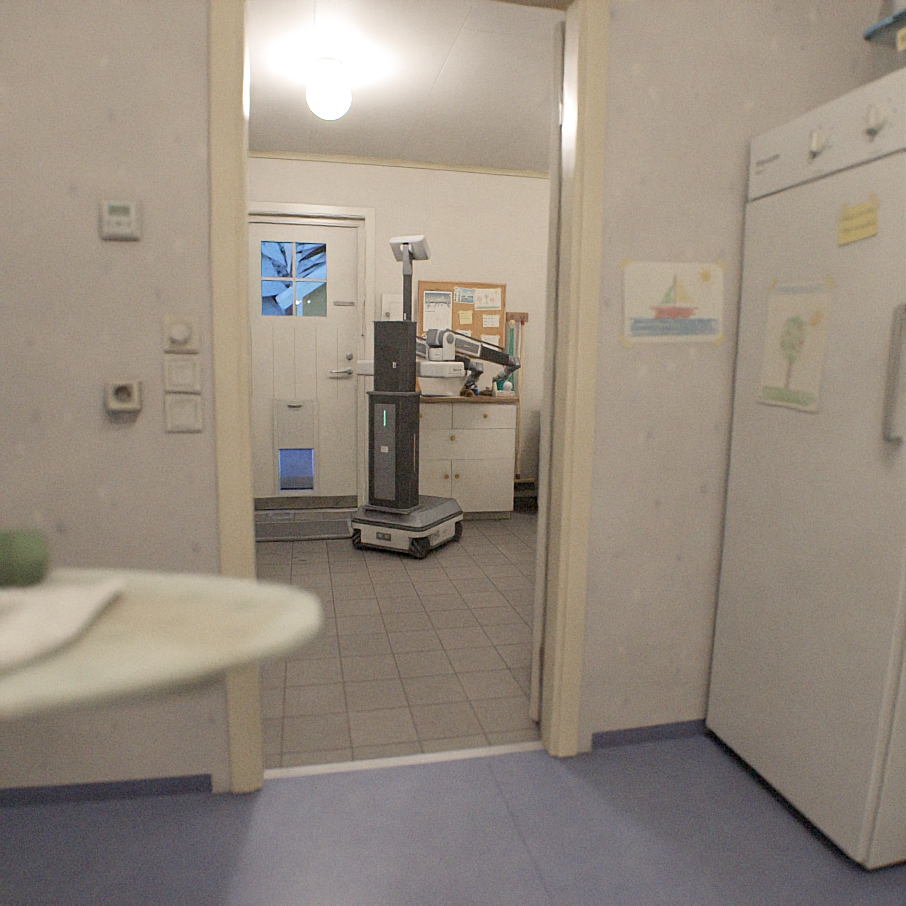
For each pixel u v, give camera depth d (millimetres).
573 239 1658
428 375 3665
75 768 1576
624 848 1490
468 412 4463
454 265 4706
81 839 1465
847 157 1379
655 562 1840
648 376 1755
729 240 1751
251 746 1652
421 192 4583
